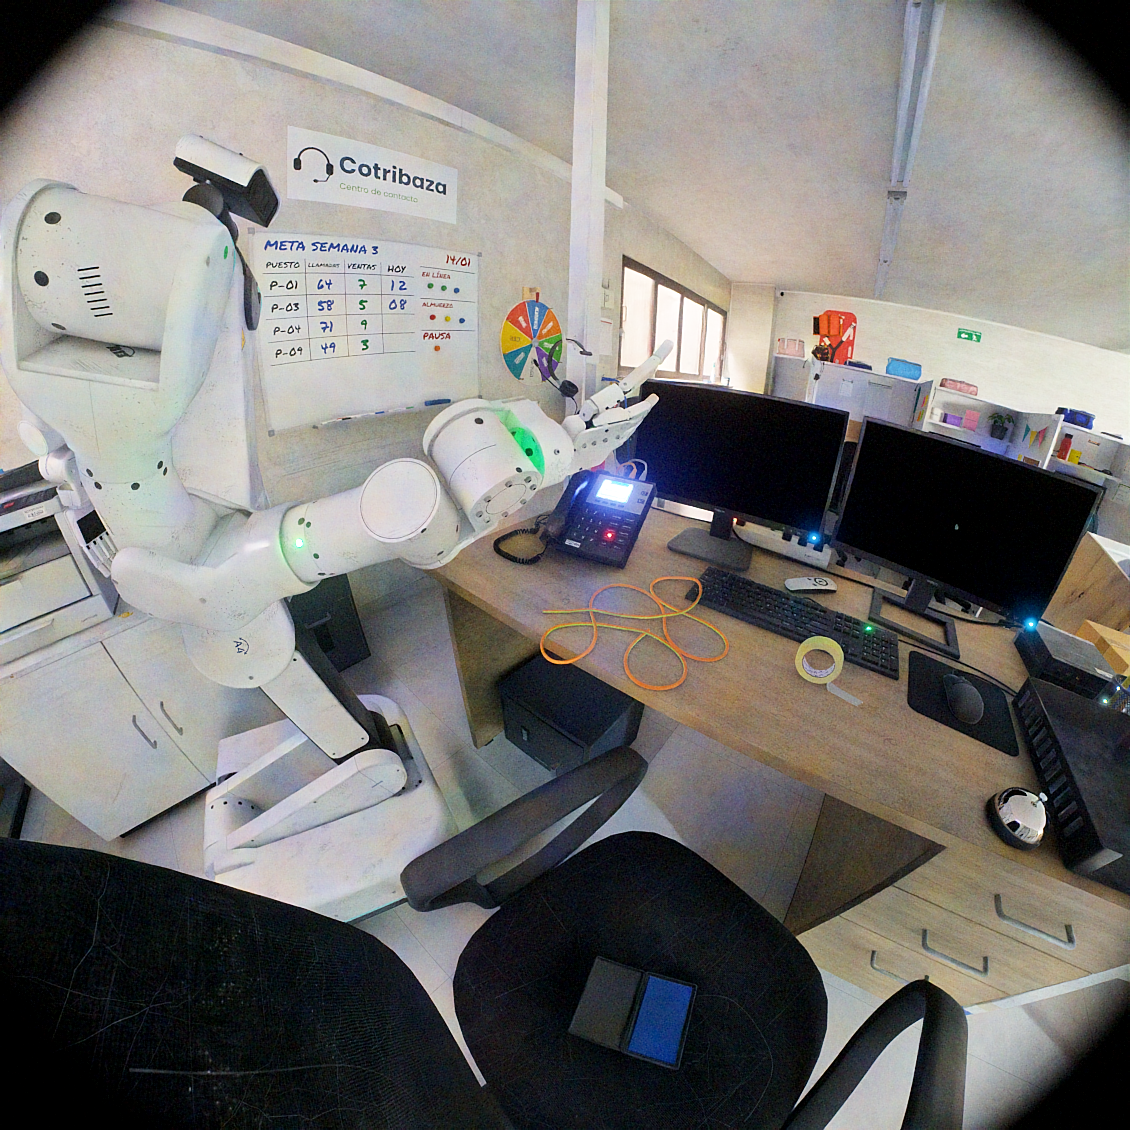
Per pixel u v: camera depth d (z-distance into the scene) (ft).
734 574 2.577
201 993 0.247
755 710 1.605
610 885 1.552
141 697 2.134
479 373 6.160
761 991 1.011
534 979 1.130
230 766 2.085
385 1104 0.321
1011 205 2.985
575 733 3.182
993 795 0.945
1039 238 3.319
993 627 2.029
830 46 1.855
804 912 1.931
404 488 1.003
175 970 0.239
